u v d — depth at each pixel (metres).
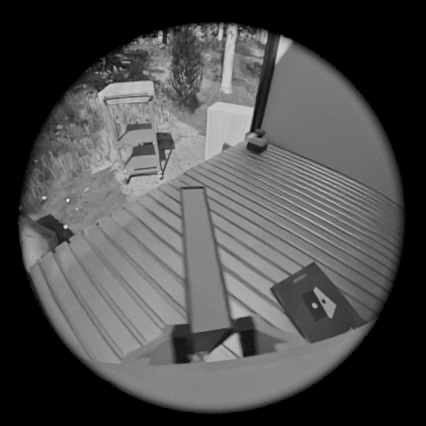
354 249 0.381
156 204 0.436
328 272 0.335
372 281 0.328
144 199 0.445
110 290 0.279
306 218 0.444
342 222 0.451
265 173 0.584
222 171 0.570
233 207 0.450
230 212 0.436
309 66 0.511
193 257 0.118
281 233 0.400
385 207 0.520
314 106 0.584
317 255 0.363
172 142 2.678
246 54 8.404
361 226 0.440
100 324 0.241
